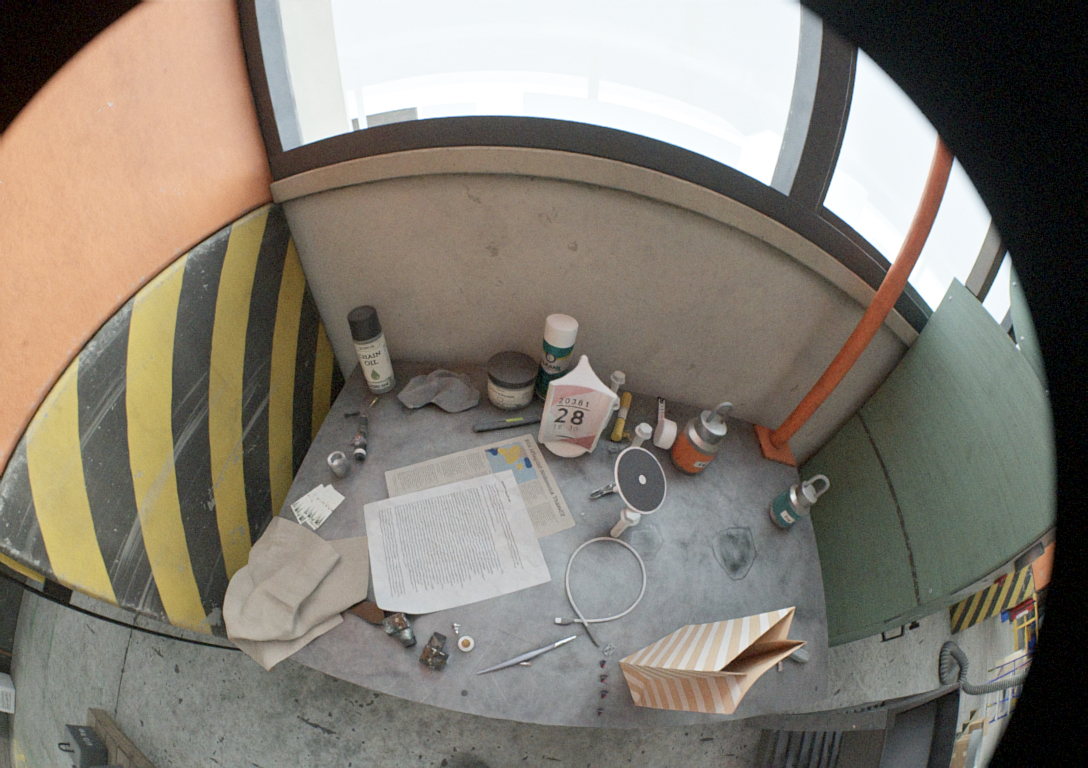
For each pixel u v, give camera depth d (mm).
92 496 249
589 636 459
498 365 642
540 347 717
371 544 545
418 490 594
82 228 114
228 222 353
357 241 541
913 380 253
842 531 519
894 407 331
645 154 291
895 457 339
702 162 262
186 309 348
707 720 364
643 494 474
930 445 221
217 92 148
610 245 467
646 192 338
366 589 493
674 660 313
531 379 621
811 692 337
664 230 406
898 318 226
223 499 528
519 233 491
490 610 487
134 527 327
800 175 181
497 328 696
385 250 558
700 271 445
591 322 626
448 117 301
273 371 609
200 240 318
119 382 268
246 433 568
